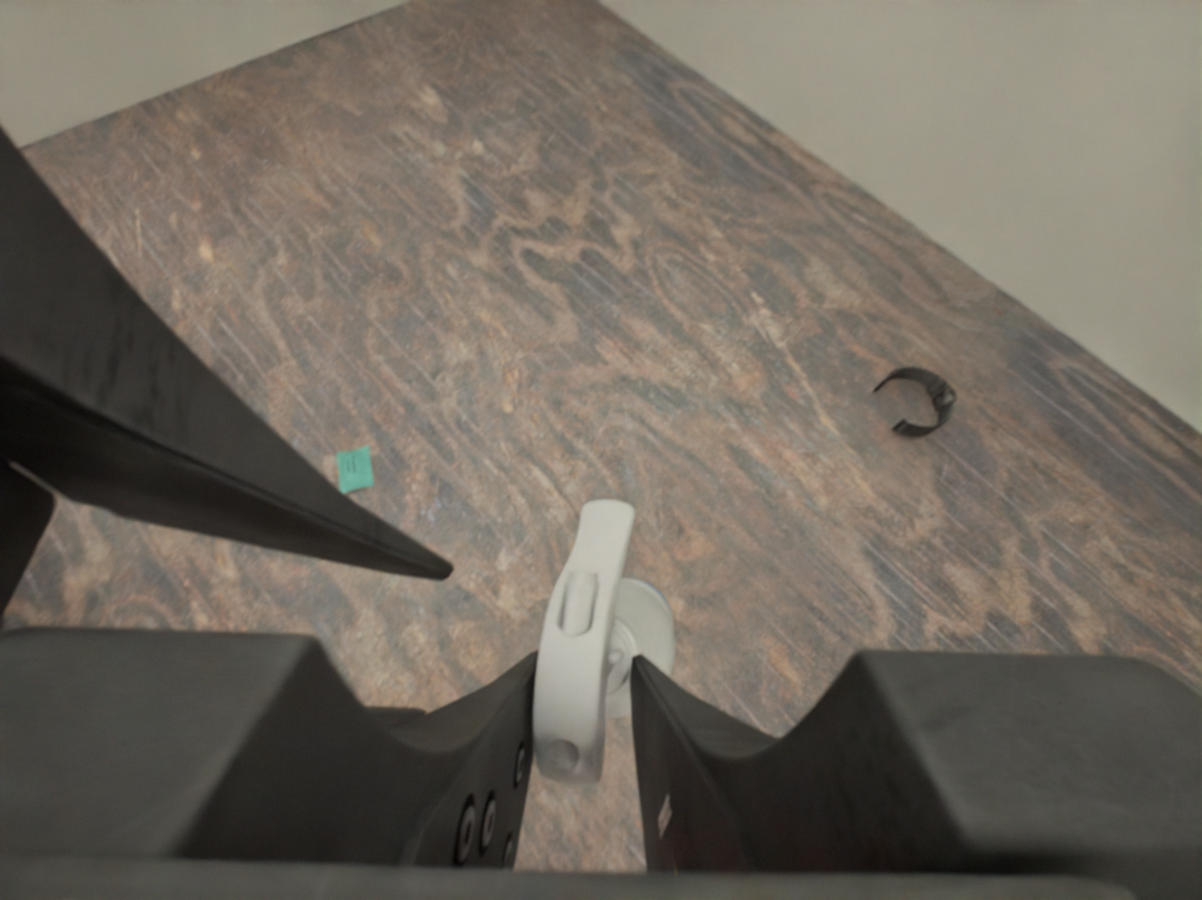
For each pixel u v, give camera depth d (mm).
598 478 485
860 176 667
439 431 491
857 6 559
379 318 536
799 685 426
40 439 70
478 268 572
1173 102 434
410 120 659
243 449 80
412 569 123
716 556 464
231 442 79
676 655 428
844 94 622
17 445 77
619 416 512
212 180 594
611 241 603
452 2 769
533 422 502
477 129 662
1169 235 485
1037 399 561
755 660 431
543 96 698
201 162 604
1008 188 557
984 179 569
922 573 472
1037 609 467
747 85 705
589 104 699
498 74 710
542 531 460
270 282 544
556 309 558
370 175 616
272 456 85
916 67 553
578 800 382
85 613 406
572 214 616
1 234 51
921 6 519
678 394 528
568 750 104
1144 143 461
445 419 496
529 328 546
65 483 94
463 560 445
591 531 143
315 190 600
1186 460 544
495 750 78
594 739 103
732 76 713
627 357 541
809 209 651
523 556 450
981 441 534
